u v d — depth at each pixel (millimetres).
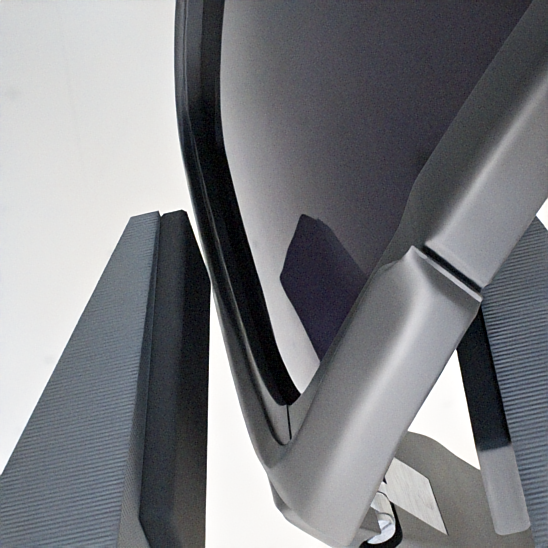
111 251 150
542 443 79
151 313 102
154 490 88
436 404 172
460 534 128
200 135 135
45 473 88
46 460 89
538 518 74
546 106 69
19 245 148
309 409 88
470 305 78
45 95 138
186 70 133
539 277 92
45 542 83
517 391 83
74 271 151
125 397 93
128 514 85
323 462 91
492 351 87
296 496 98
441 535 125
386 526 119
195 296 108
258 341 115
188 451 94
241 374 113
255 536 181
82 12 133
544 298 90
